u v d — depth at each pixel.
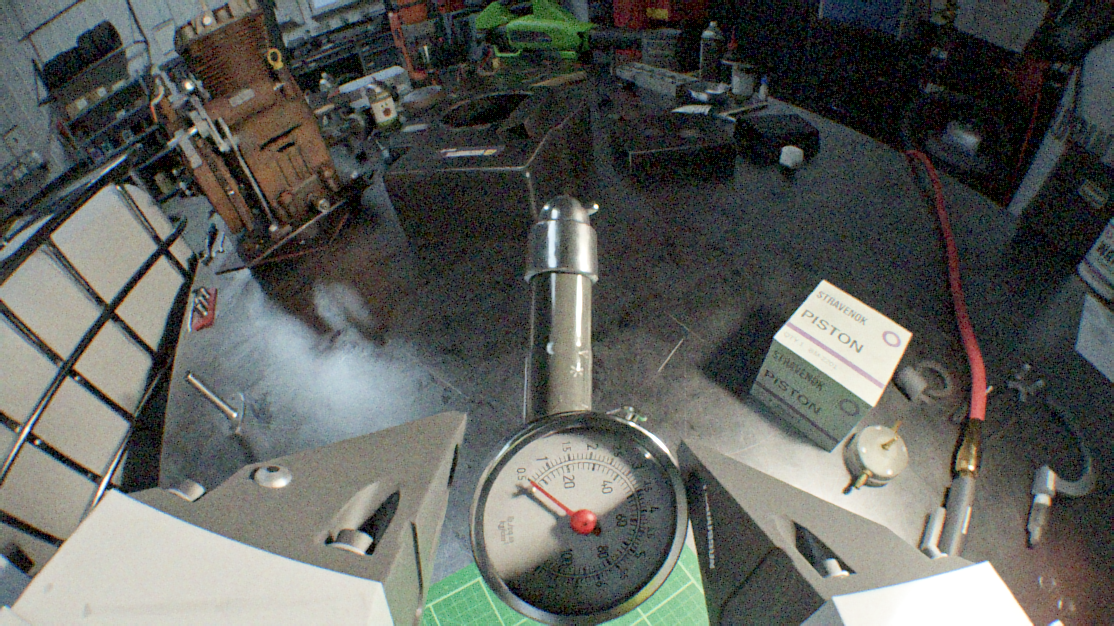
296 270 0.662
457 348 0.494
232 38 0.483
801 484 0.332
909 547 0.056
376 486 0.061
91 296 0.566
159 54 3.198
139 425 0.658
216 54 0.498
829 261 0.524
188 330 0.586
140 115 3.352
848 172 0.689
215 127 0.495
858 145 0.770
